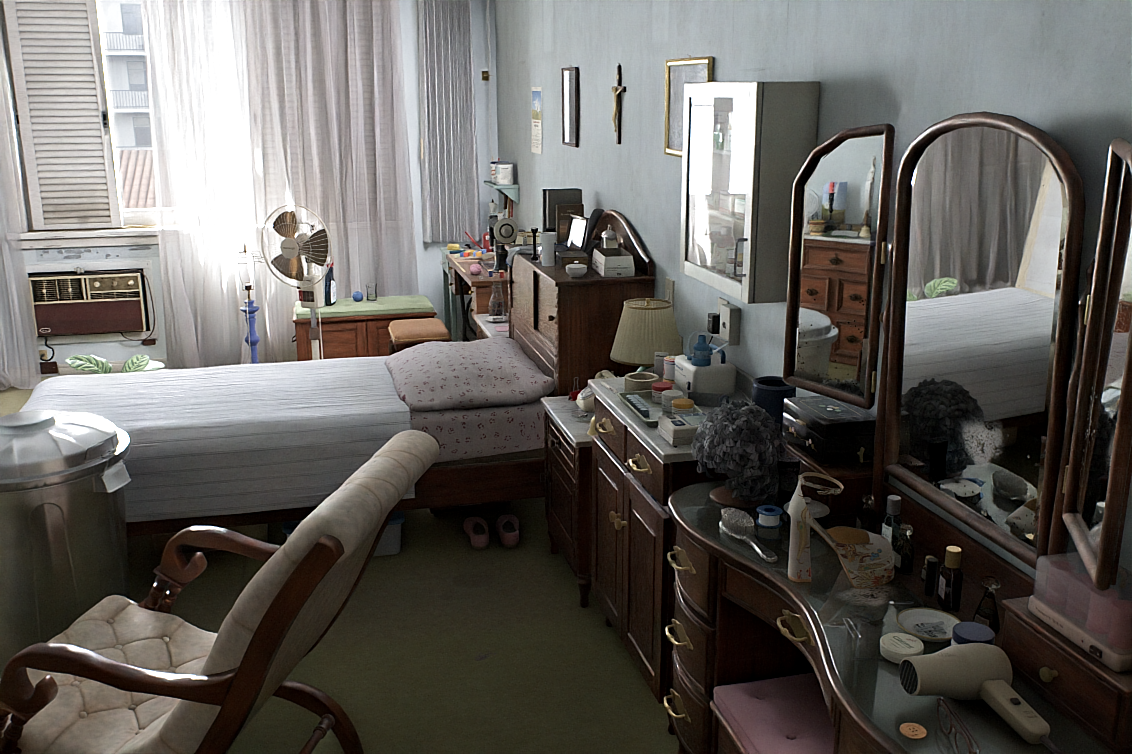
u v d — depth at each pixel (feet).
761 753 6.688
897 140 7.372
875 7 7.536
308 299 15.474
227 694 6.687
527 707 9.772
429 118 21.299
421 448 7.762
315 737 8.656
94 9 19.715
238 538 8.708
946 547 6.945
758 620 7.557
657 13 11.994
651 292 12.677
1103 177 5.506
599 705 9.800
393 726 9.488
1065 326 5.531
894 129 7.054
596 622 11.320
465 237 22.246
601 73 14.323
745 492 7.723
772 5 9.135
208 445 11.790
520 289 14.689
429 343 14.678
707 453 7.750
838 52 8.087
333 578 7.436
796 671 7.750
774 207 8.551
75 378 13.957
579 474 11.168
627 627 9.969
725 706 7.222
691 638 7.853
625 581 9.917
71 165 20.315
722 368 9.887
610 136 14.107
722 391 9.936
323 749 9.161
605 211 14.208
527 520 13.991
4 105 19.676
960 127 6.262
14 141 19.912
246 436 11.909
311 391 13.404
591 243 14.211
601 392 10.213
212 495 11.890
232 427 11.971
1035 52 5.947
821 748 6.660
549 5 16.918
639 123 12.881
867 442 7.755
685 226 10.009
